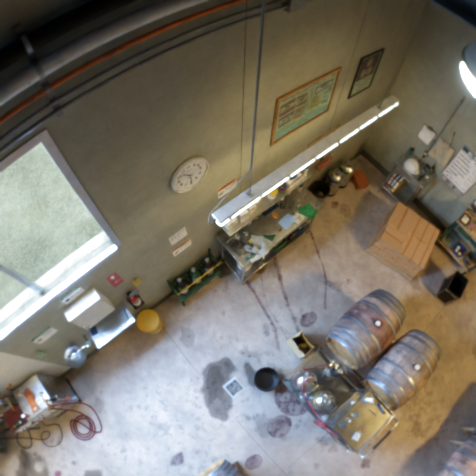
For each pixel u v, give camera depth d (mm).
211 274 4796
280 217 4478
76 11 1094
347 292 5010
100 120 1810
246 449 4101
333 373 3802
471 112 3655
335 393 4232
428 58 3671
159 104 2039
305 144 4067
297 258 5218
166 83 1935
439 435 4106
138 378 4451
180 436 4150
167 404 4322
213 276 4828
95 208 2360
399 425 4202
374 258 5240
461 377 4452
